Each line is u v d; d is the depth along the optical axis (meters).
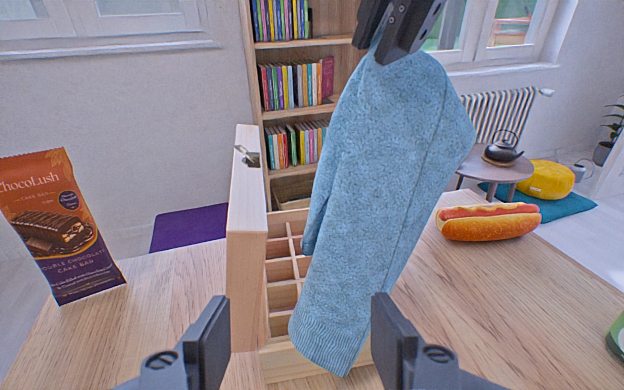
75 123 1.517
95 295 0.390
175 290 0.393
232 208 0.211
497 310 0.353
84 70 1.420
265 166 1.613
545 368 0.296
